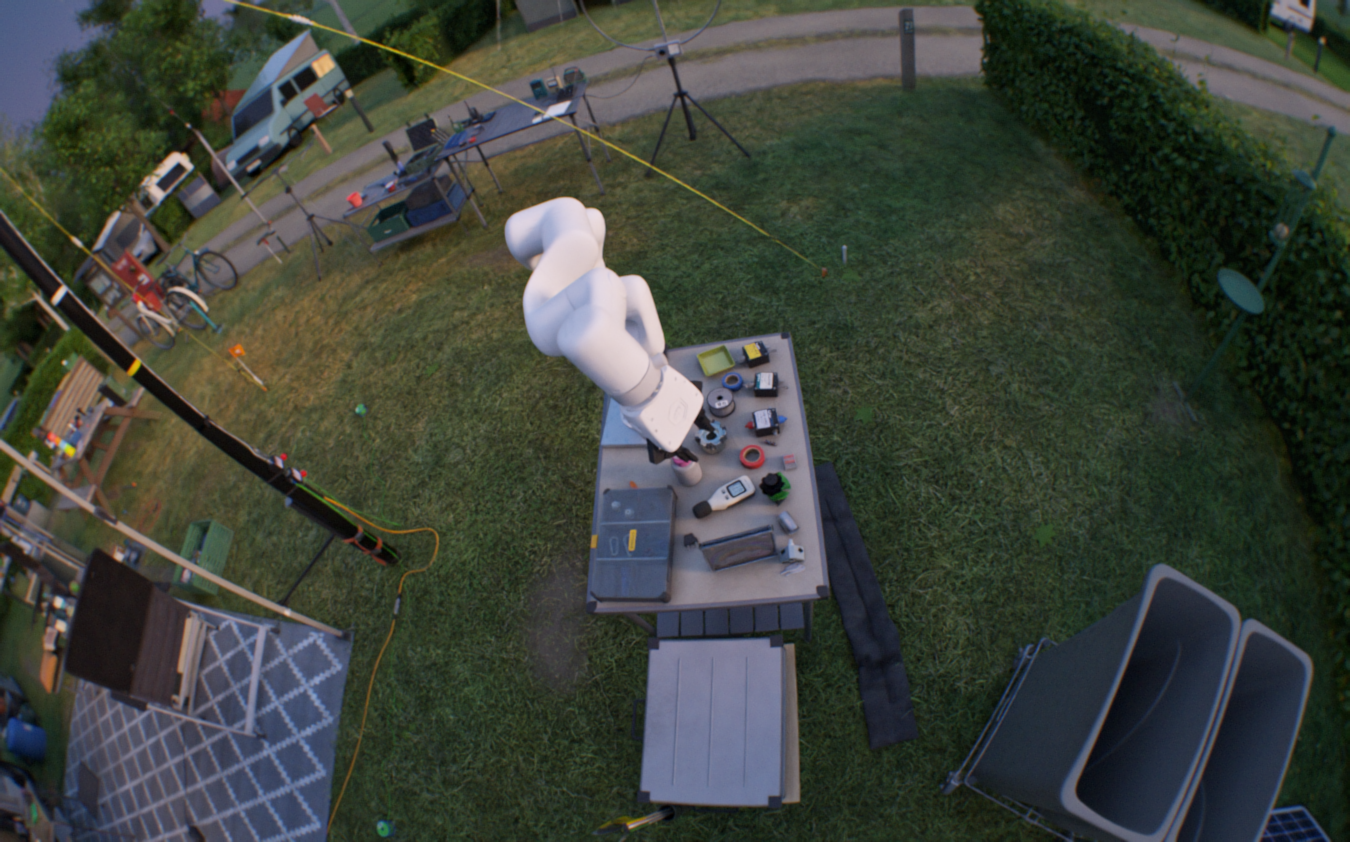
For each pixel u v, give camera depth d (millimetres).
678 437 751
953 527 1670
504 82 6669
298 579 2141
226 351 4346
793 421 1279
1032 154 2688
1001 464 1740
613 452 1373
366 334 3456
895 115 3356
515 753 1632
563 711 1690
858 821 1230
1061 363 1872
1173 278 1821
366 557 2302
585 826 1429
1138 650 844
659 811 1105
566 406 2477
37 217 4416
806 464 1204
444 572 2150
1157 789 502
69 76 9947
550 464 2326
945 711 1349
